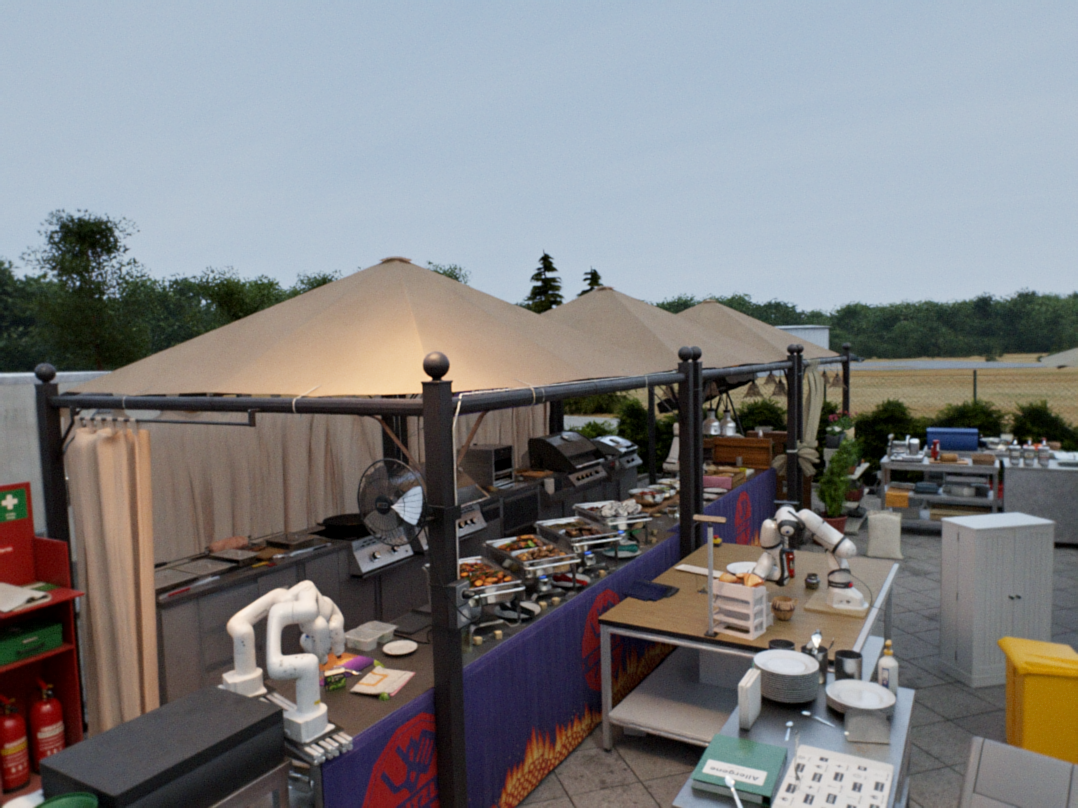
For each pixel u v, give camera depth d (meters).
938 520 8.792
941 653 5.237
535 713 3.912
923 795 3.804
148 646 4.109
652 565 5.296
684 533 5.741
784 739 2.741
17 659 4.004
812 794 2.366
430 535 3.114
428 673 3.323
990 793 2.595
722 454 8.960
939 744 4.282
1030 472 8.224
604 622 4.217
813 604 4.320
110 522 4.087
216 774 2.393
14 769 4.014
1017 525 4.928
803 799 2.342
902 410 11.610
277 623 2.761
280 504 6.197
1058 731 3.939
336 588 5.591
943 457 8.694
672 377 5.372
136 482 4.150
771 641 3.338
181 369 4.399
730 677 4.531
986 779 2.625
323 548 5.522
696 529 5.889
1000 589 4.956
